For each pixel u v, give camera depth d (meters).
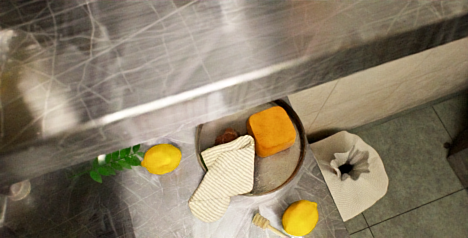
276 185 0.625
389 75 1.004
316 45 0.133
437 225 1.439
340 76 0.157
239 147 0.607
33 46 0.129
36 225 0.589
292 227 0.558
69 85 0.124
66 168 0.627
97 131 0.122
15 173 0.129
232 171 0.596
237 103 0.144
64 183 0.616
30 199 0.604
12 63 0.126
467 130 1.542
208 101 0.132
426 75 1.142
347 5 0.141
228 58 0.130
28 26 0.133
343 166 1.481
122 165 0.628
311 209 0.565
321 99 0.982
